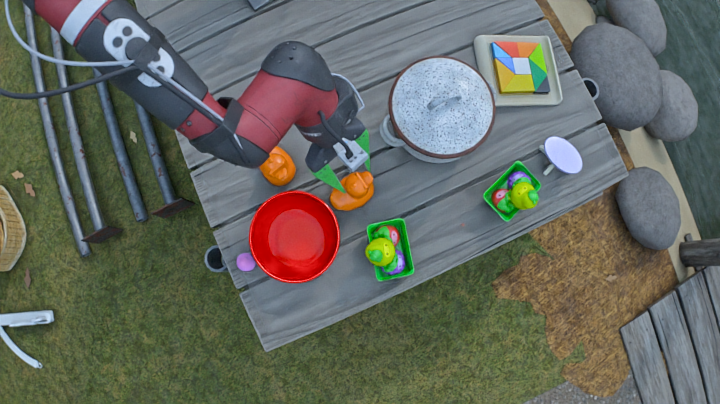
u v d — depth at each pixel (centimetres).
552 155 100.4
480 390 152.7
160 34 57.0
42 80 160.1
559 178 105.7
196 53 109.0
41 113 157.5
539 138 106.6
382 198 105.1
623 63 152.7
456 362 153.8
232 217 104.8
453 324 155.2
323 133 77.5
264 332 102.0
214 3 110.4
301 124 75.1
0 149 161.8
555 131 106.8
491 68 106.3
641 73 152.5
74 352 153.3
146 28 55.1
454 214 104.8
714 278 155.2
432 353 154.1
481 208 105.0
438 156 90.9
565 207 105.0
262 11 110.8
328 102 72.9
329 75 70.9
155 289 156.1
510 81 104.7
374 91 107.7
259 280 106.1
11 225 149.3
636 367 151.9
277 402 152.2
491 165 105.9
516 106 107.4
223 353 153.9
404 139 91.3
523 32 109.5
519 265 157.1
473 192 105.3
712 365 151.4
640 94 152.9
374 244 93.6
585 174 105.8
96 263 157.0
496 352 154.1
